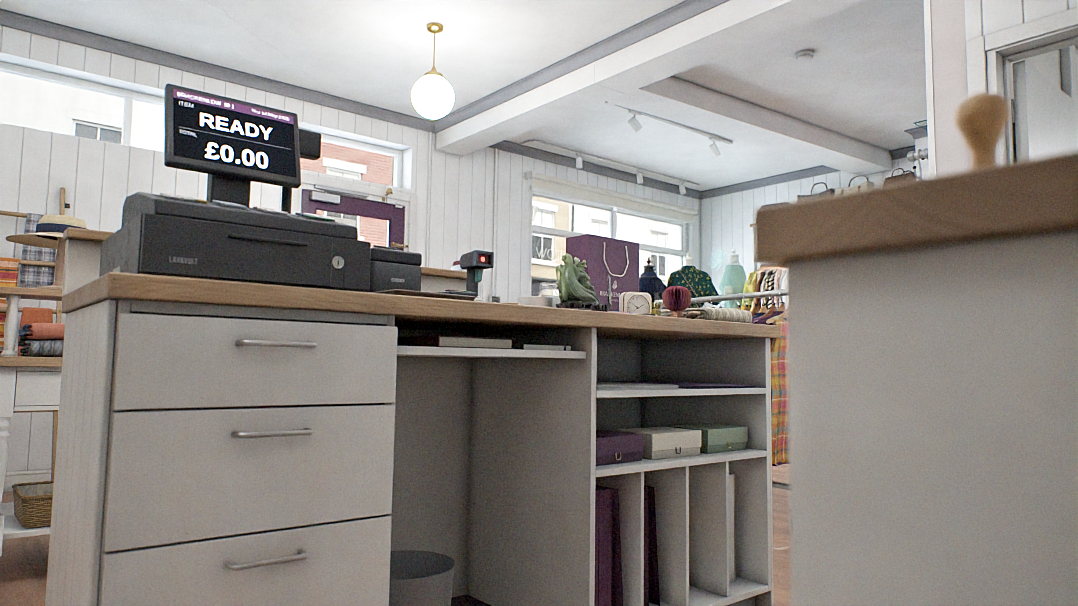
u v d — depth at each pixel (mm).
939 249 420
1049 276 377
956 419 407
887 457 435
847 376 458
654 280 6965
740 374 2383
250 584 1246
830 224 463
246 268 1274
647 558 2044
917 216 421
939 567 409
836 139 6132
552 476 1907
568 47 4565
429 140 6045
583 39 4449
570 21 4217
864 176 6707
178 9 4147
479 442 2176
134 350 1153
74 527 1271
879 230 438
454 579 2153
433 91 4145
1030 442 378
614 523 1901
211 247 1238
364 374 1404
